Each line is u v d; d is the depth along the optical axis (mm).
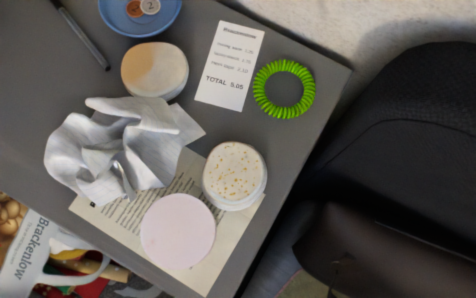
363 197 619
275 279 691
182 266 382
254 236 418
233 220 422
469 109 297
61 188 429
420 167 408
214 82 460
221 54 469
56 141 420
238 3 498
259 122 450
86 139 438
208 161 411
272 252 743
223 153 413
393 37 404
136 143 425
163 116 409
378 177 501
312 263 614
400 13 369
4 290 969
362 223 524
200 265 410
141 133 420
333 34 453
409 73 337
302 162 439
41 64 465
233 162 411
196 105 454
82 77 462
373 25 403
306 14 446
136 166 405
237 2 498
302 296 679
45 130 445
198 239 388
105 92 457
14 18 480
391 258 523
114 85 459
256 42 474
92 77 462
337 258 558
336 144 487
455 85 307
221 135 446
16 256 981
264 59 469
